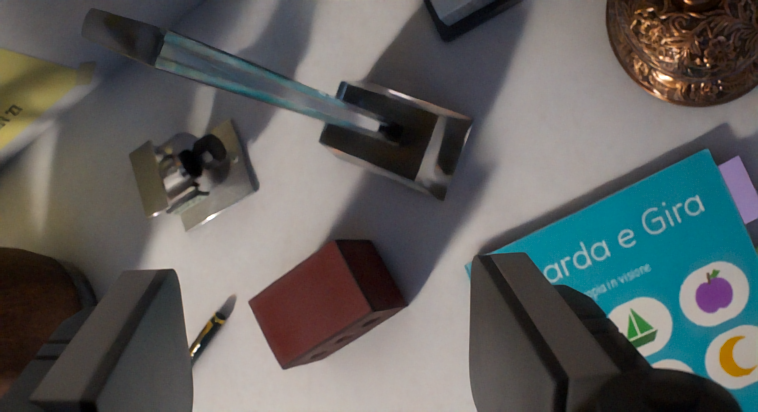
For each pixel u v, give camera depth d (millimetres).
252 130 504
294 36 493
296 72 490
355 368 459
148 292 81
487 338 86
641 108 390
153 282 84
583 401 60
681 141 379
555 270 398
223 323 506
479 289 90
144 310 75
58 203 592
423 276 442
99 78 567
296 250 482
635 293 378
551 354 64
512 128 423
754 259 350
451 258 435
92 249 570
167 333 84
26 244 611
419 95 450
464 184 434
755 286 349
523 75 421
